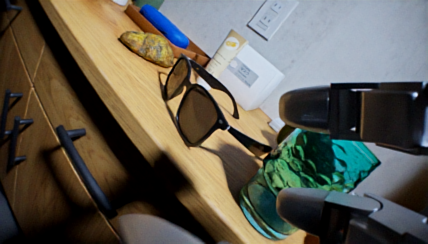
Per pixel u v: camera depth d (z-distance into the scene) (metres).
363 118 0.081
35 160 0.380
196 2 0.615
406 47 0.393
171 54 0.347
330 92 0.096
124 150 0.244
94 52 0.250
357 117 0.091
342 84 0.092
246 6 0.551
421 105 0.062
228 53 0.375
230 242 0.177
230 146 0.288
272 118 0.551
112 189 0.263
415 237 0.063
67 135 0.248
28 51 0.364
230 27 0.577
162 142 0.205
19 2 0.394
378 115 0.073
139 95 0.243
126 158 0.244
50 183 0.354
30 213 0.444
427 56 0.373
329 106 0.097
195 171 0.203
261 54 0.548
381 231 0.076
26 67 0.372
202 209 0.186
